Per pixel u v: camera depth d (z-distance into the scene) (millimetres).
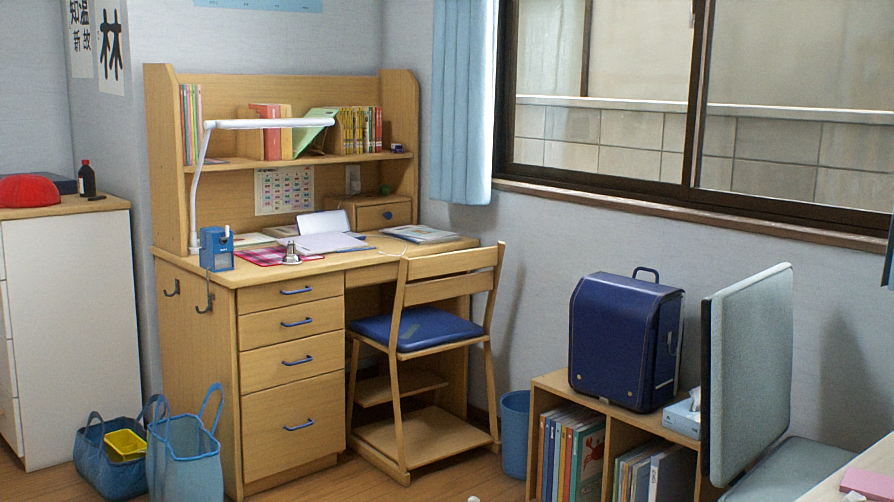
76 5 2943
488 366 2849
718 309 1648
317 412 2640
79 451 2630
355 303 3352
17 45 3007
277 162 2758
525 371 2902
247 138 2816
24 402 2619
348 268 2591
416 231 2995
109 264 2724
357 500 2538
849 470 1240
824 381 2081
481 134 2749
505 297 2930
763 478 1774
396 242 2883
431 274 2562
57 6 3074
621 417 2203
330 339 2623
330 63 3127
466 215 3032
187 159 2570
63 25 3083
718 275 2270
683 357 2392
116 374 2807
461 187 2813
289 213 3074
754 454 1825
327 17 3083
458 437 2865
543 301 2791
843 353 2035
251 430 2482
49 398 2670
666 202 2450
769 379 1853
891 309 1934
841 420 2060
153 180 2676
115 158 2847
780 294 1857
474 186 2792
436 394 3127
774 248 2136
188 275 2561
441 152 2869
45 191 2594
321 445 2675
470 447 2798
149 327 2824
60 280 2627
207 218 2853
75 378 2715
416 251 2772
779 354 1902
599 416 2478
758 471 1815
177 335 2693
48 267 2596
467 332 2762
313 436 2646
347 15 3140
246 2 2853
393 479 2674
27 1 3004
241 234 2912
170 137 2527
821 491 1195
